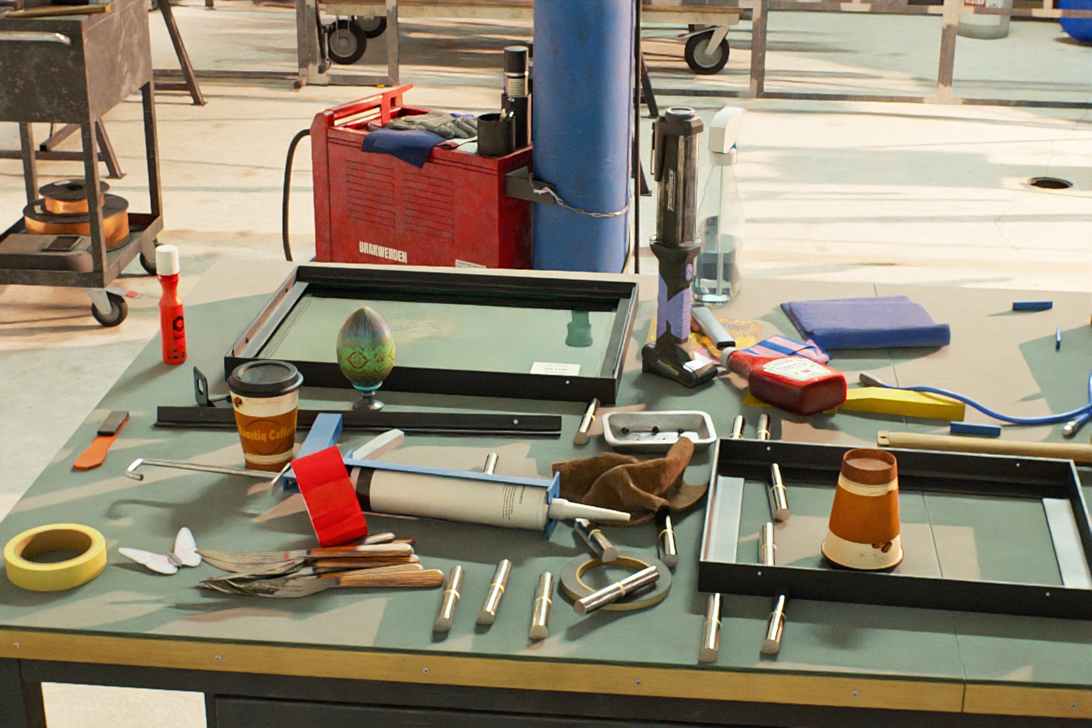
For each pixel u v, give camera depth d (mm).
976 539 1865
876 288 2597
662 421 2120
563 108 3954
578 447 2074
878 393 2179
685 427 2119
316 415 2122
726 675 1629
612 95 3954
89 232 4917
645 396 2216
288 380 1957
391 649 1656
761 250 5443
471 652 1650
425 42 8266
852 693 1623
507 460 2039
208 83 7470
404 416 2118
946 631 1690
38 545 1815
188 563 1799
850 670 1624
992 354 2357
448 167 4150
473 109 7072
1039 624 1702
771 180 6161
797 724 1683
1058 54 8156
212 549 1833
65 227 4894
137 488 1964
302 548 1837
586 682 1646
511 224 4166
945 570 1802
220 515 1905
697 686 1637
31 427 4174
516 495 1847
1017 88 7504
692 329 2427
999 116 7045
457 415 2115
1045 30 8676
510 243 4181
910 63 7936
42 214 4949
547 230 4086
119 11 4709
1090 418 2162
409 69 7735
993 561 1820
